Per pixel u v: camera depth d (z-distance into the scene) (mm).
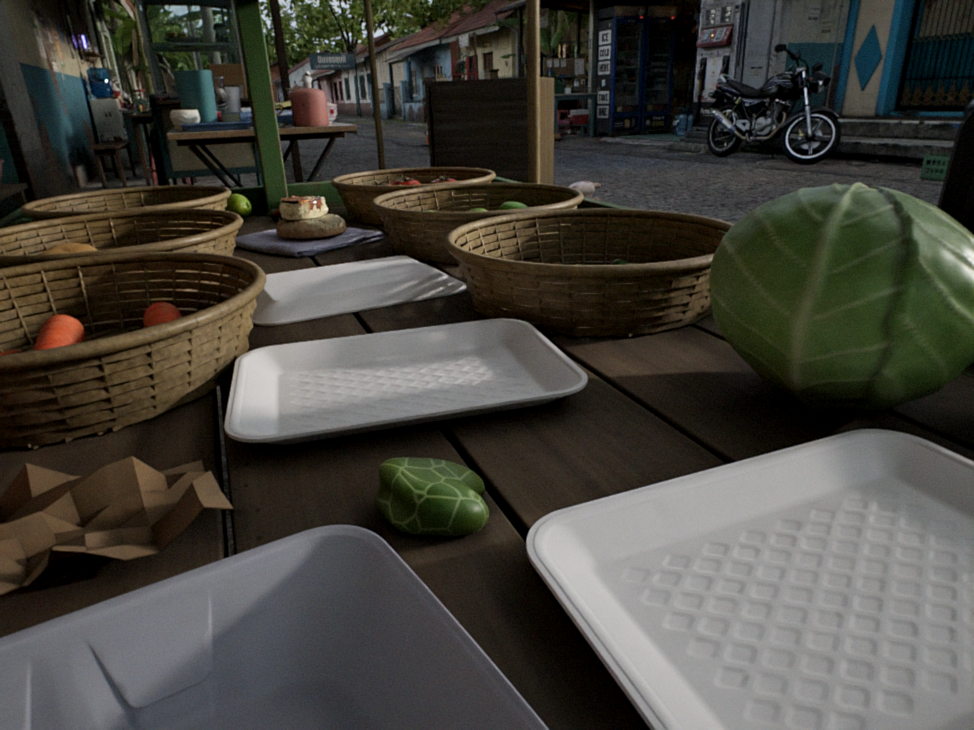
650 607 238
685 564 259
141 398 388
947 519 280
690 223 696
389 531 291
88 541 271
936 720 192
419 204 914
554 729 198
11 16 5779
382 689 196
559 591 228
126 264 560
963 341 315
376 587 210
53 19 7680
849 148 7525
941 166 5656
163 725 196
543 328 519
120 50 14791
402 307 604
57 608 253
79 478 295
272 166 1092
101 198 1006
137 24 14702
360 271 666
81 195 984
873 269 311
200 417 404
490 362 462
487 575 262
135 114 7142
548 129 3830
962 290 310
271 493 323
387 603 204
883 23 8554
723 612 235
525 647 227
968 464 295
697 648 220
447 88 3663
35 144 5768
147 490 299
